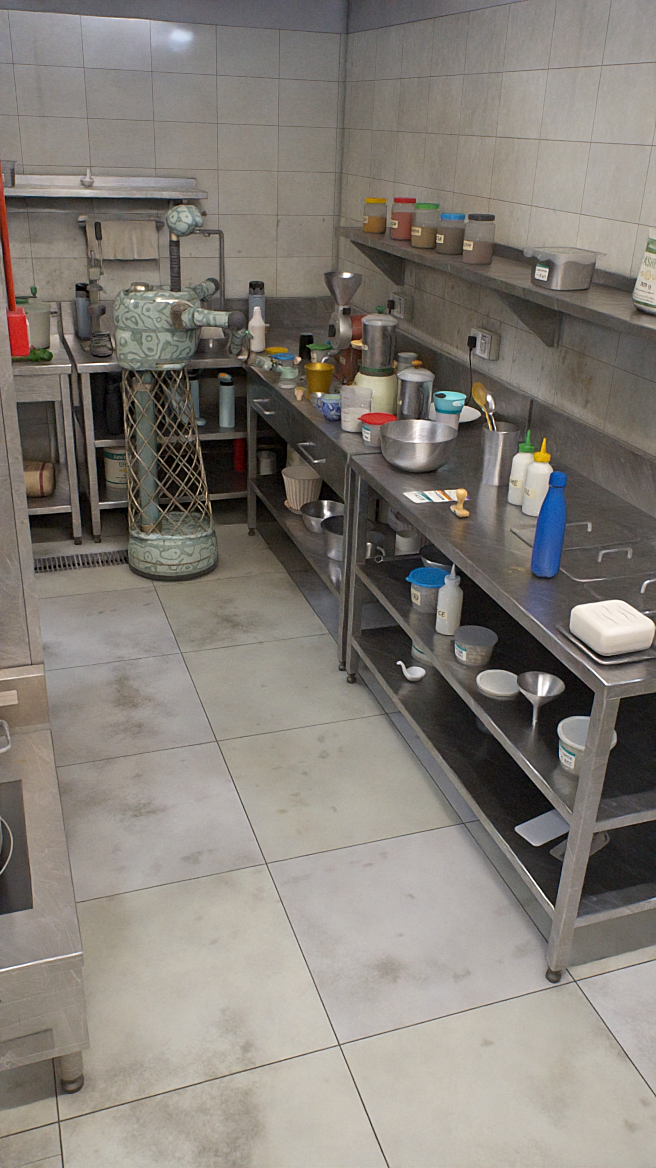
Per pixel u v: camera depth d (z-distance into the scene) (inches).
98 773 116.52
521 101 126.11
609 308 98.23
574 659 78.71
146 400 156.05
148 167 178.16
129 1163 73.50
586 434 118.42
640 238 106.58
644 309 96.08
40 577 164.82
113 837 106.33
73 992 72.51
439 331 156.32
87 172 172.97
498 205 134.47
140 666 139.44
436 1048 83.56
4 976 67.78
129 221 178.44
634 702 99.96
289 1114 77.55
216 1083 79.79
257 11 173.05
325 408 136.58
